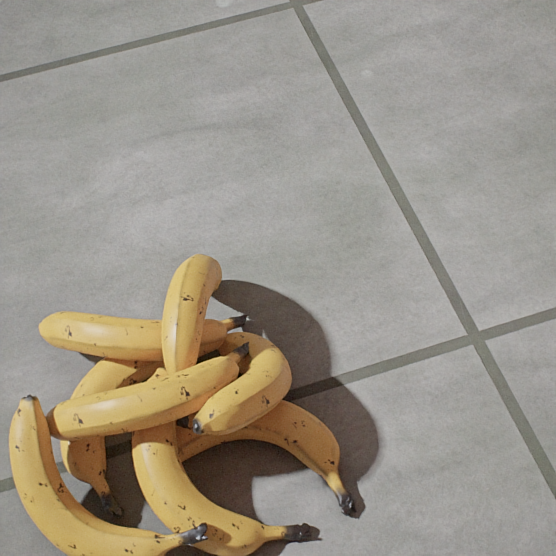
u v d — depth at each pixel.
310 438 0.931
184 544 0.882
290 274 1.063
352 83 1.203
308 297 1.048
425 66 1.215
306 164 1.140
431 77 1.205
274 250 1.080
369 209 1.105
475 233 1.085
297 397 0.988
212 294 1.053
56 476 0.896
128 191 1.127
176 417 0.888
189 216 1.106
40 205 1.120
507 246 1.075
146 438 0.903
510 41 1.233
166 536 0.883
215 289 1.001
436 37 1.240
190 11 1.275
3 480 0.950
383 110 1.180
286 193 1.120
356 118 1.174
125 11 1.278
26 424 0.892
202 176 1.135
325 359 1.009
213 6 1.278
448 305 1.039
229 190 1.124
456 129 1.162
